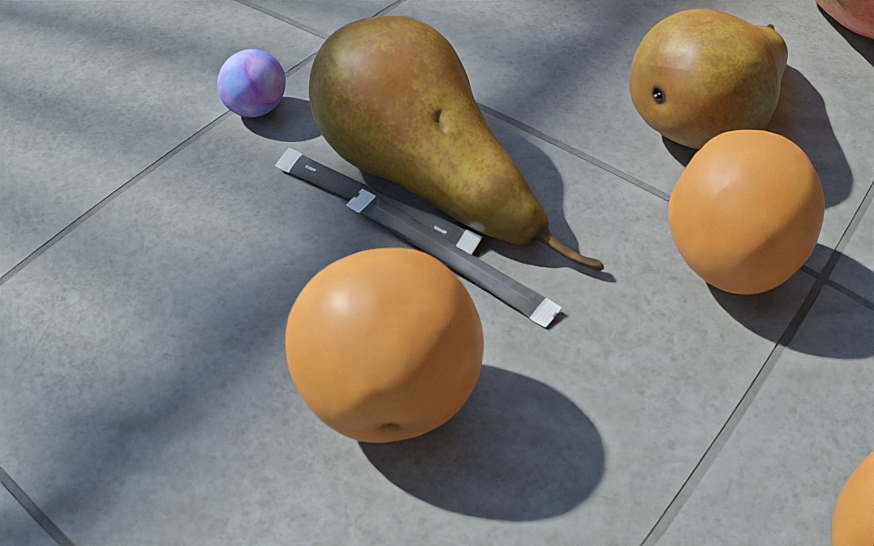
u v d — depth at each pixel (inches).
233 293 15.94
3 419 14.06
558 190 17.69
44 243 16.75
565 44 21.03
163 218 17.18
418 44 16.32
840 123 19.34
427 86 16.08
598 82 20.05
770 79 16.79
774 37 18.83
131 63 20.67
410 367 12.09
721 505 13.20
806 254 14.45
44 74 20.52
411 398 12.24
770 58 16.91
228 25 21.64
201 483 13.43
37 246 16.70
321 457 13.78
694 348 15.17
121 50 21.06
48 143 18.76
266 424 14.16
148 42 21.25
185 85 20.01
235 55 18.39
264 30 21.45
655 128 17.82
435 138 15.98
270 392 14.56
